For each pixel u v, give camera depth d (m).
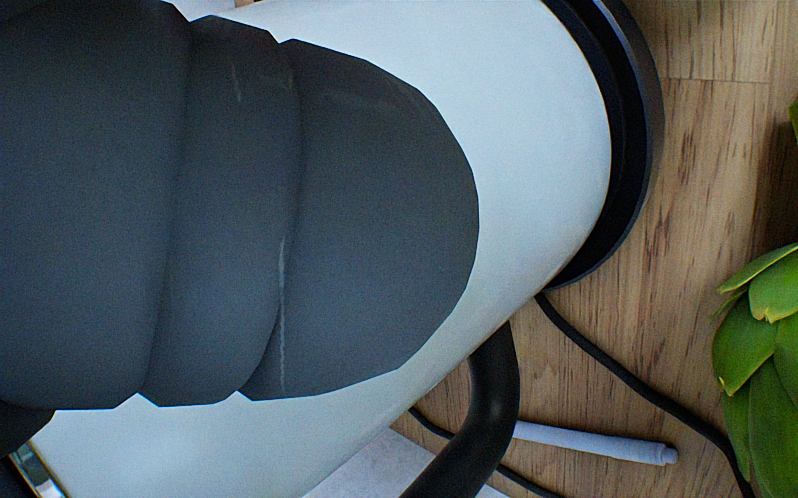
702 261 0.199
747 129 0.170
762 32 0.156
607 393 0.258
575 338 0.251
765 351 0.122
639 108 0.173
